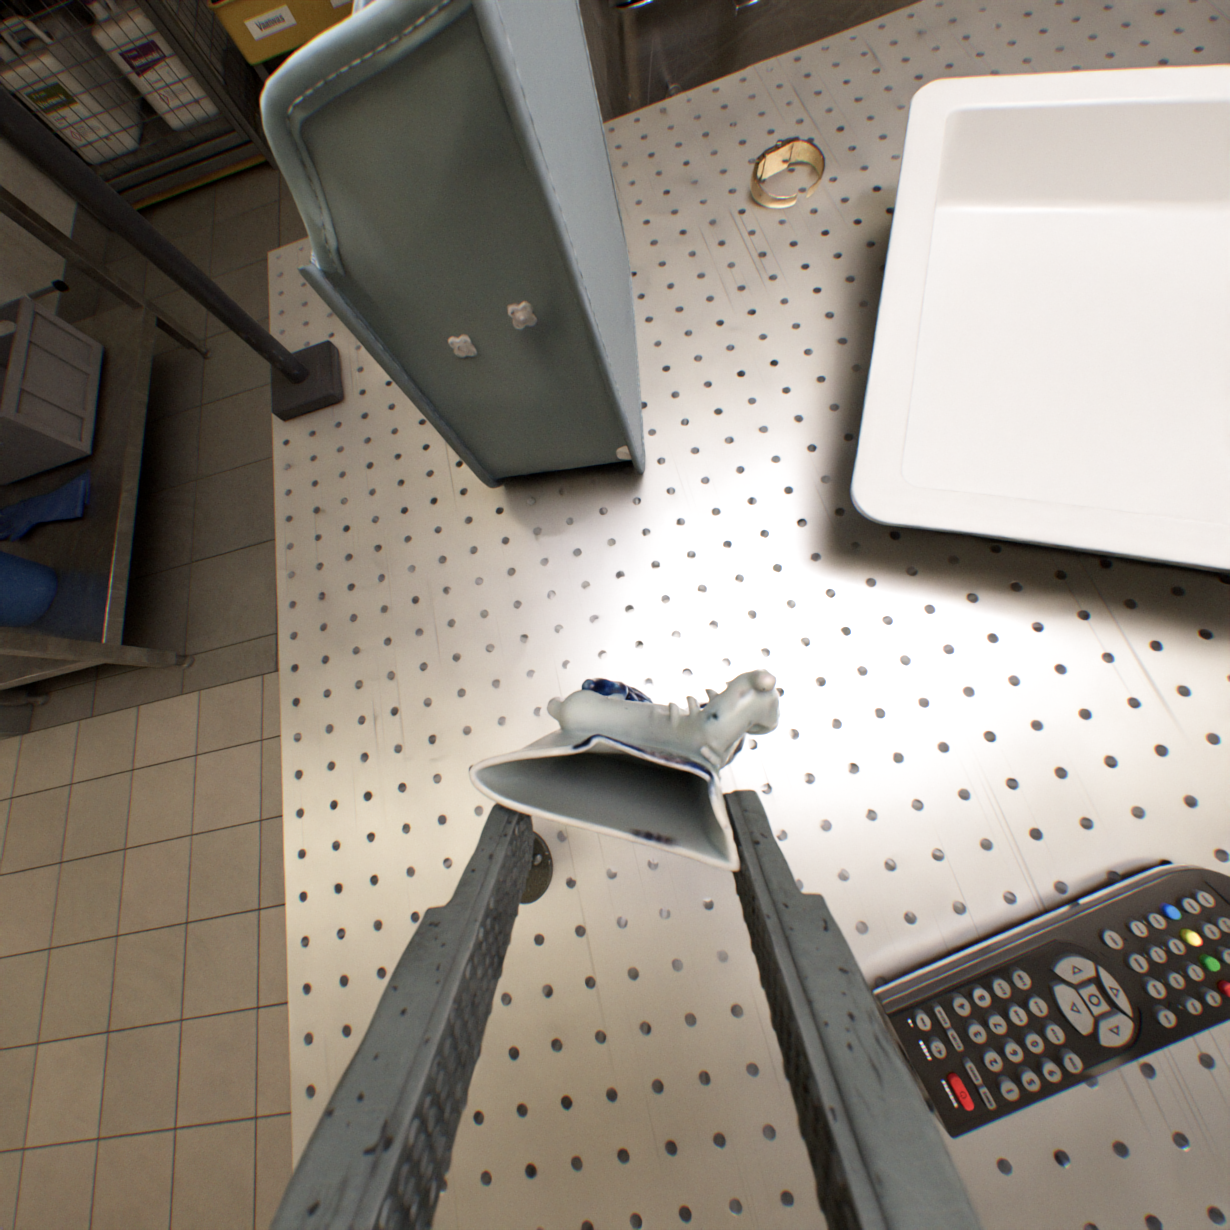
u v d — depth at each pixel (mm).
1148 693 230
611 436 259
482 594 306
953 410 275
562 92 168
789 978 86
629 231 367
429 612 309
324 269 156
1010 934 206
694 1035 225
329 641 316
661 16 522
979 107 271
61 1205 928
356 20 102
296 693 310
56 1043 1014
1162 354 263
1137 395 259
